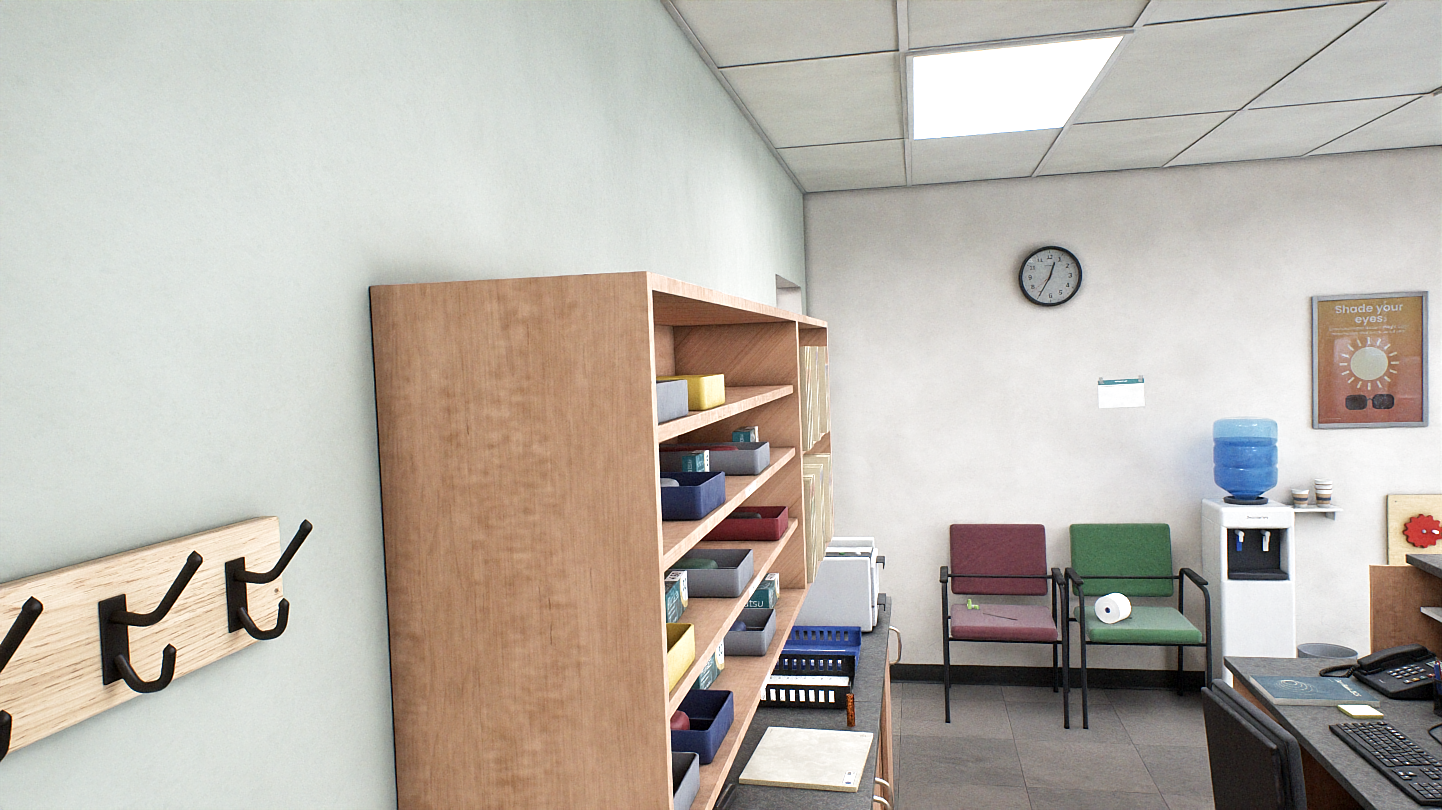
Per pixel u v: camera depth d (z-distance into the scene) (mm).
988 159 4605
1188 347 5051
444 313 1056
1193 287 5030
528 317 1039
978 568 5184
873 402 5358
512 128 1471
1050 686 5263
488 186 1382
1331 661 3225
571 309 1030
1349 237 4889
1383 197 4852
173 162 798
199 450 816
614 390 1026
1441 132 4476
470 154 1329
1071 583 5223
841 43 2777
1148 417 5105
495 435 1054
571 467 1040
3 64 656
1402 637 3193
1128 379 5111
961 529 5221
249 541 842
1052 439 5198
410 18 1181
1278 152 4768
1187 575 4810
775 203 4277
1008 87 3284
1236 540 4808
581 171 1772
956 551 5216
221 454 841
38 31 682
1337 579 4989
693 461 1622
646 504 1027
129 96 757
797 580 2304
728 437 2315
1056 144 4303
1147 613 4881
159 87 787
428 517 1073
